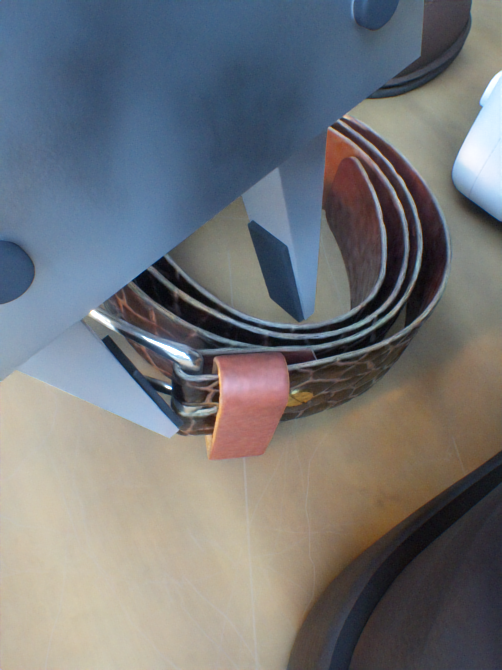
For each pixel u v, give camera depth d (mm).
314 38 58
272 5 52
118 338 179
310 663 111
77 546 143
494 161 200
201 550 147
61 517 146
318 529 154
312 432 170
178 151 55
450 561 83
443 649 62
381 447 171
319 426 172
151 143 52
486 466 135
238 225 214
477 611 60
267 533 151
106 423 162
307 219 119
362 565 121
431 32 268
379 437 172
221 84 53
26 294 53
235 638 136
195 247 205
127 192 54
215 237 209
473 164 207
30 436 157
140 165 53
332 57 61
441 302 207
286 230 118
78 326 92
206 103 53
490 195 210
